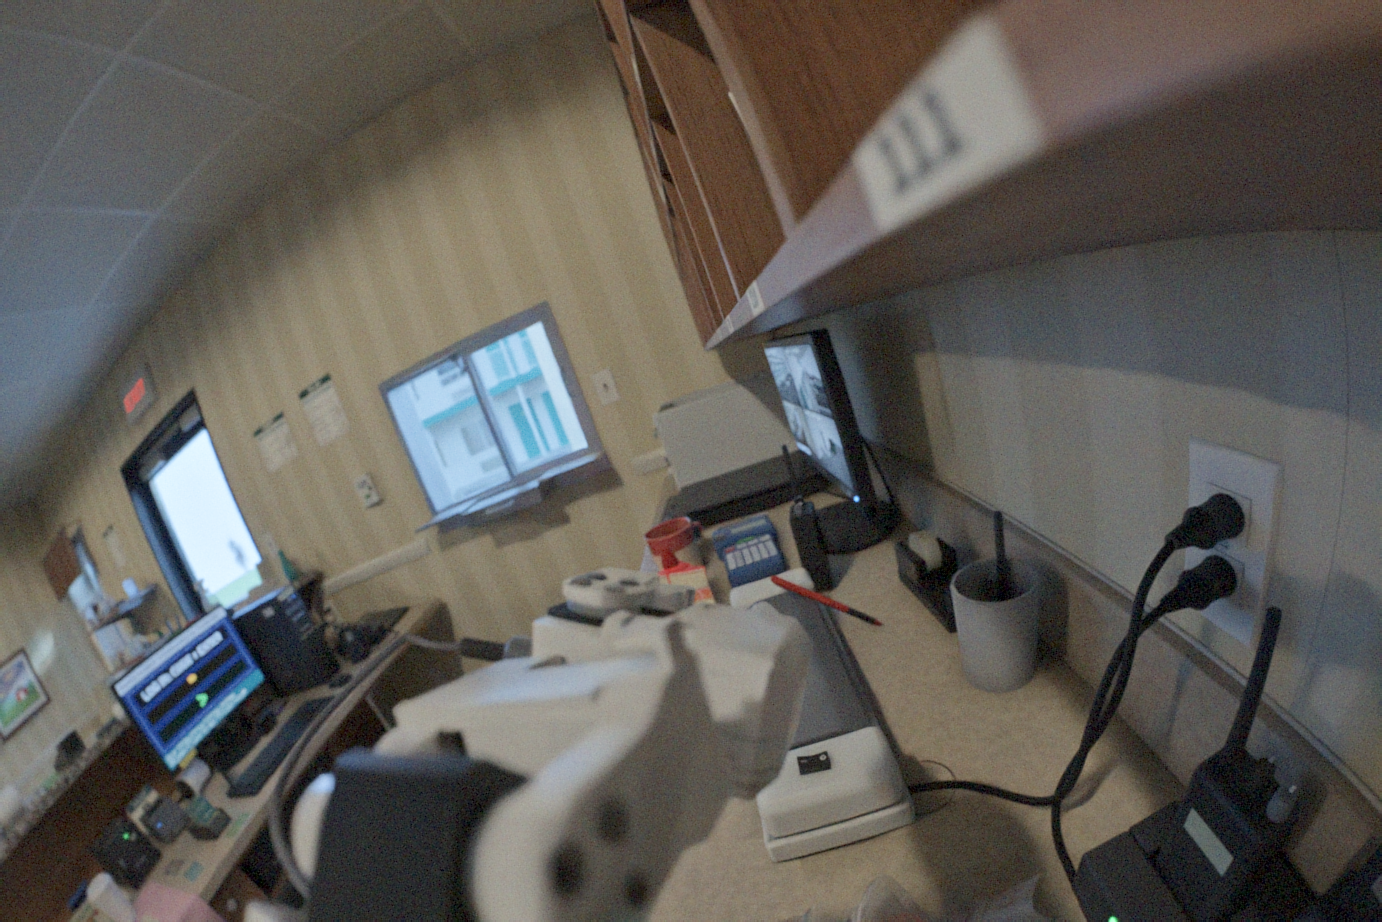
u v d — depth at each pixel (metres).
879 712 0.452
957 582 0.435
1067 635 0.396
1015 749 0.351
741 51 0.082
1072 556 0.384
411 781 0.051
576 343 1.585
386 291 1.477
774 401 1.284
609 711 0.072
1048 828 0.278
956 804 0.331
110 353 1.313
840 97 0.086
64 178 0.383
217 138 0.787
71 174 0.398
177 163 0.745
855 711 0.383
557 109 1.278
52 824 0.477
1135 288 0.215
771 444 1.324
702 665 0.108
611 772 0.056
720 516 1.085
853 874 0.311
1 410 0.782
